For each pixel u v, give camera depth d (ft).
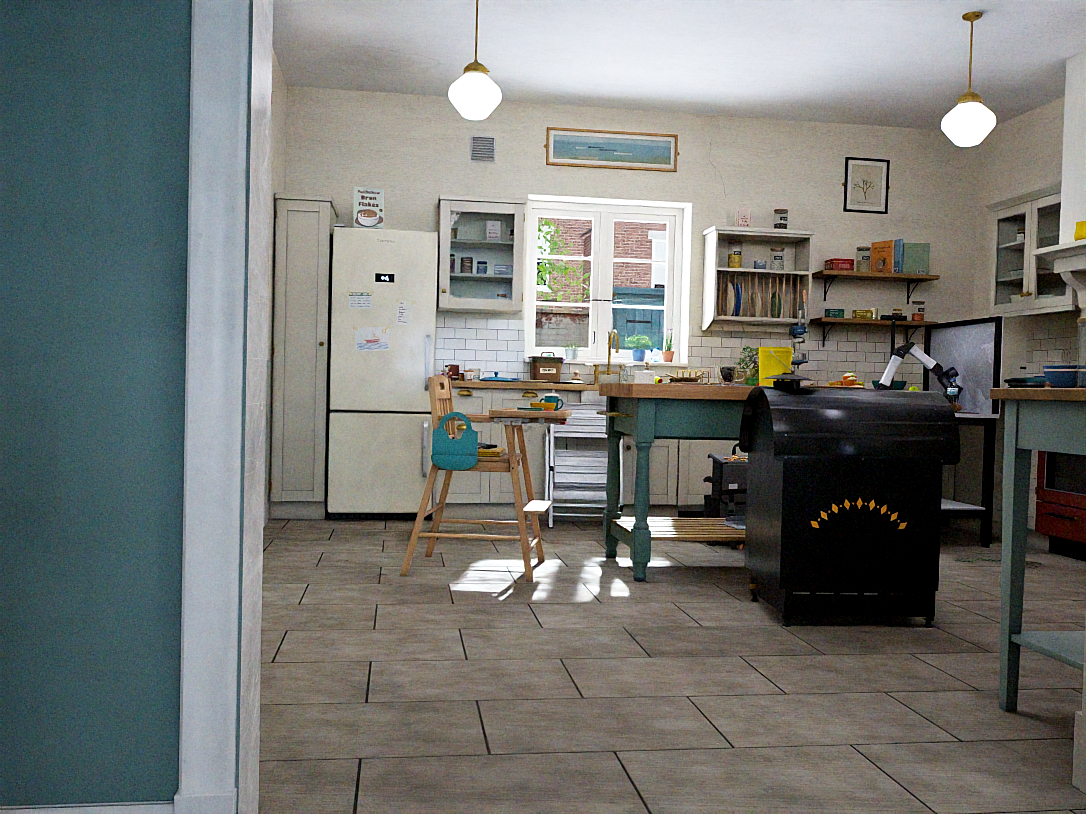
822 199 23.854
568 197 23.060
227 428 5.481
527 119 22.778
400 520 20.790
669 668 10.175
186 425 5.415
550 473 20.409
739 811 6.738
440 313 22.617
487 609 12.661
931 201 24.258
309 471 20.388
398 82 21.537
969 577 15.826
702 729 8.359
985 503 19.033
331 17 17.809
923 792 7.147
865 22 17.393
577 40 18.660
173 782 5.535
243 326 5.515
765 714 8.797
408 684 9.405
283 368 20.230
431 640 11.049
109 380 5.426
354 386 20.274
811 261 22.931
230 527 5.486
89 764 5.467
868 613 12.185
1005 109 22.378
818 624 12.305
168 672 5.514
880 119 23.443
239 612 5.560
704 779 7.279
